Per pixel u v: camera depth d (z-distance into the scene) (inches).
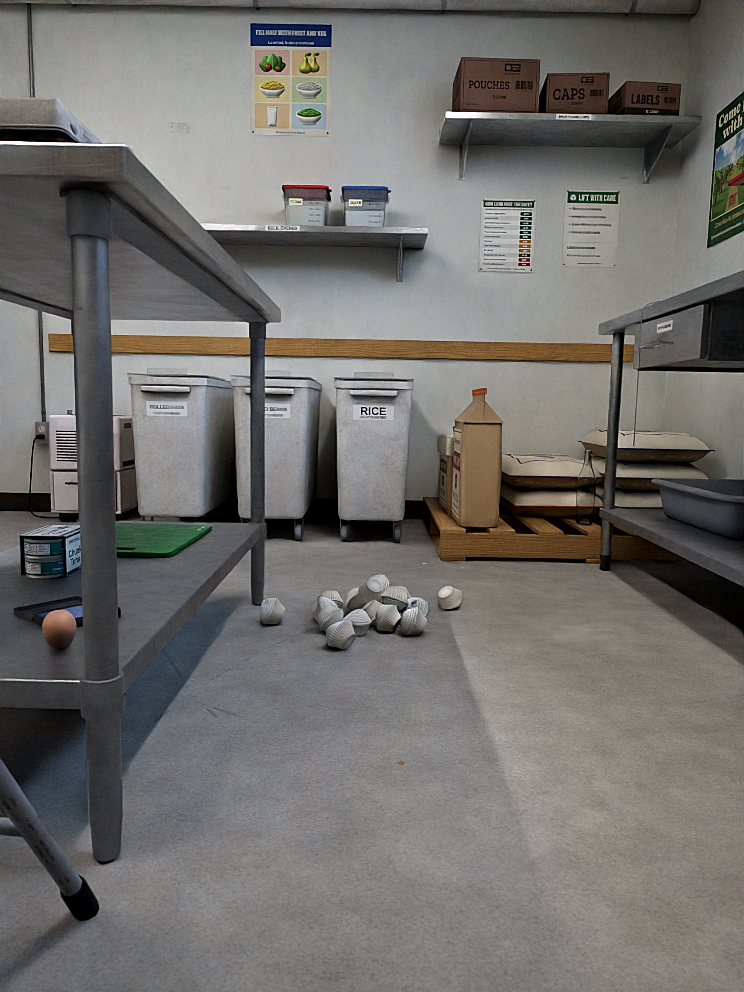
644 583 96.87
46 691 34.90
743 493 96.63
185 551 65.90
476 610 82.29
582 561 110.36
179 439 118.14
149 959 29.70
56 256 46.55
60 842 37.48
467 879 35.14
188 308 70.56
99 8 137.94
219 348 144.91
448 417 146.97
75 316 32.52
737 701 57.59
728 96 121.91
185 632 72.37
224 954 30.05
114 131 140.65
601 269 143.19
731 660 67.17
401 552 114.63
